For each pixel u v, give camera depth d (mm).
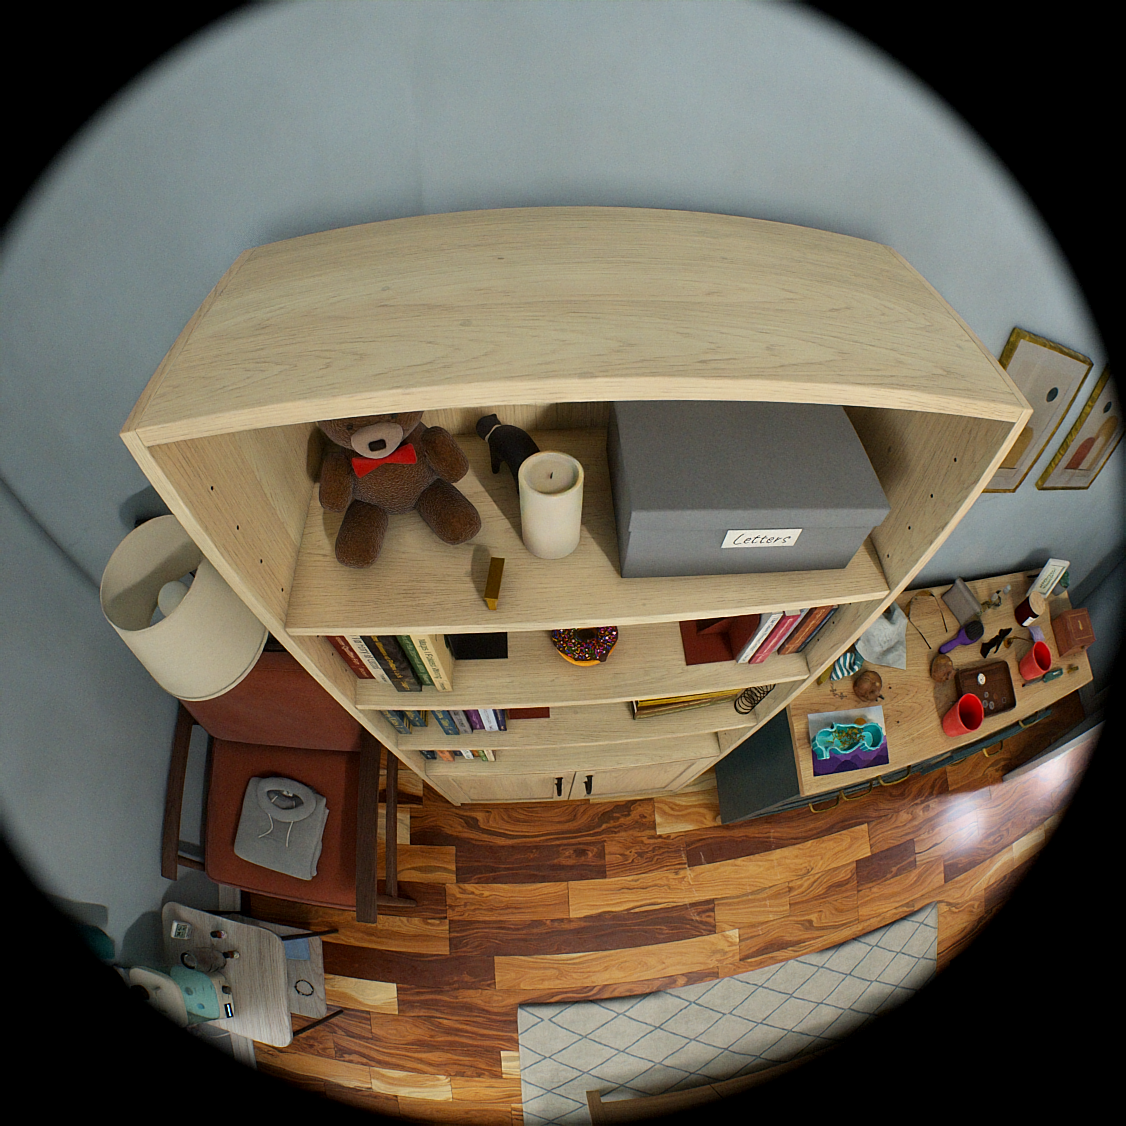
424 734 1113
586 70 407
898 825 1621
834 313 399
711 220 508
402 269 444
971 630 1204
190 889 1312
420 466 636
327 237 512
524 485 585
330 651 777
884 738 1088
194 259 551
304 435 718
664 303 396
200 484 450
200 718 1458
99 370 662
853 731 1096
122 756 1196
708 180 516
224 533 495
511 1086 1122
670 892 1613
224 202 495
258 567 568
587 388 348
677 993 1351
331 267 462
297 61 361
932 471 513
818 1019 1152
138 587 734
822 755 1062
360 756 1440
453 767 1341
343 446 623
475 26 356
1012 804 1516
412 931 1551
